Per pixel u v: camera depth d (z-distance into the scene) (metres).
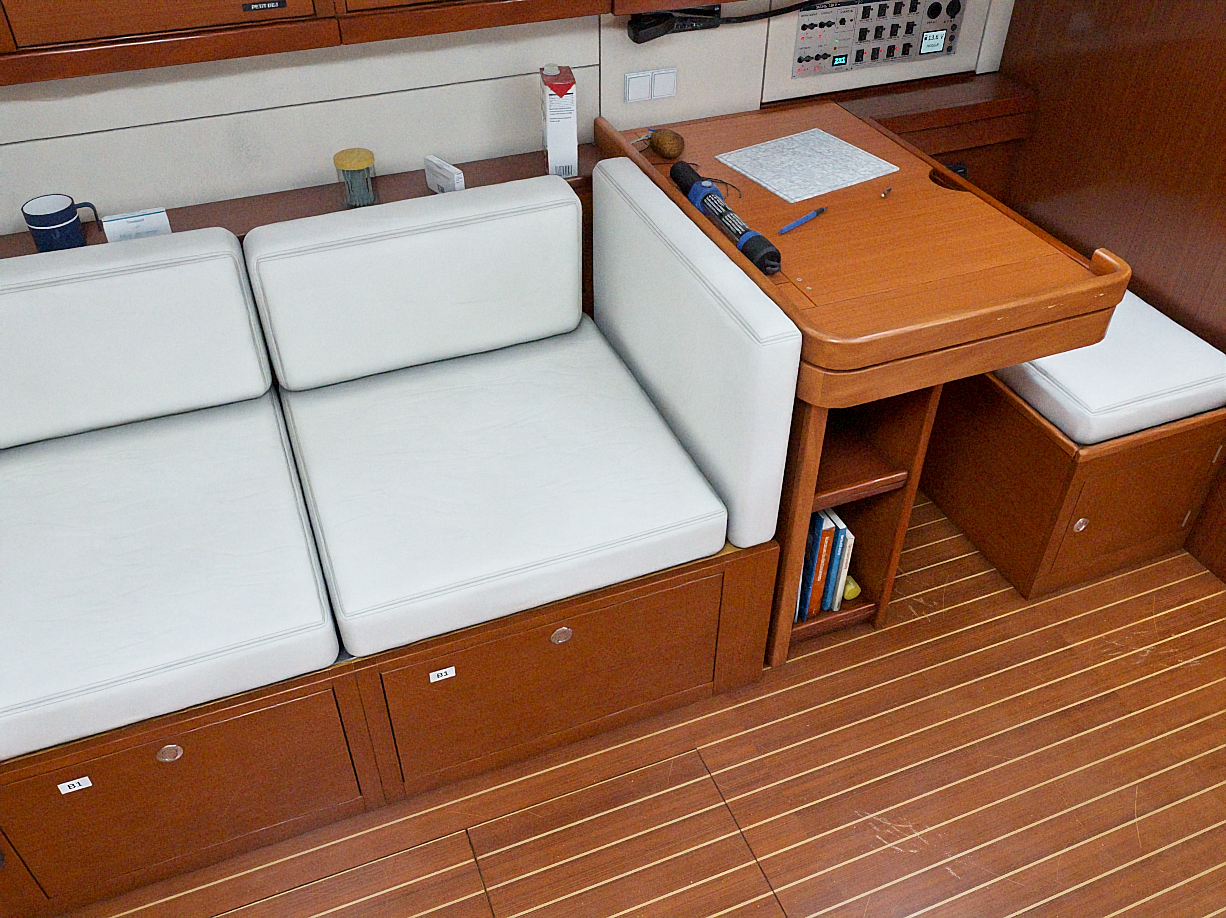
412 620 1.546
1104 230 2.282
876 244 1.802
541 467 1.759
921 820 1.770
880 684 1.993
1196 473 2.108
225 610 1.505
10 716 1.377
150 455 1.771
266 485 1.716
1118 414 1.915
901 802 1.796
